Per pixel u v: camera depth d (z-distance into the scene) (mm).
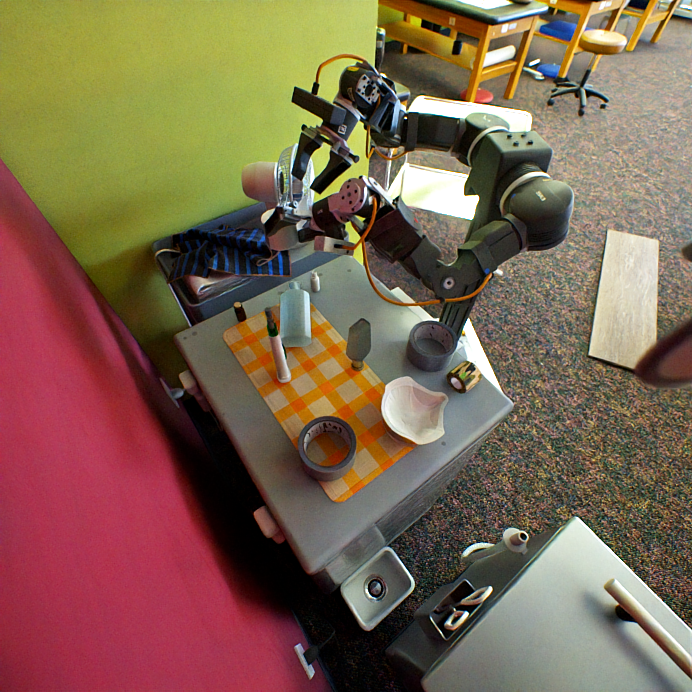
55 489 271
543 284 2261
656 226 2619
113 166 901
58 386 384
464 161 889
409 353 816
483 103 3780
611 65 4536
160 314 1270
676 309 2150
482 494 1526
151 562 362
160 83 848
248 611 634
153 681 254
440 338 851
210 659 367
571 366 1907
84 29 722
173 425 1000
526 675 588
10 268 446
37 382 342
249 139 1054
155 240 1086
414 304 691
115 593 270
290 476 676
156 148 930
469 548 1376
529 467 1595
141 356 1165
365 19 1025
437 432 678
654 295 2170
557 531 733
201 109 933
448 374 774
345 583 1244
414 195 2146
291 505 647
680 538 1437
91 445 381
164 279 1189
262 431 727
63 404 371
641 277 2266
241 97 969
